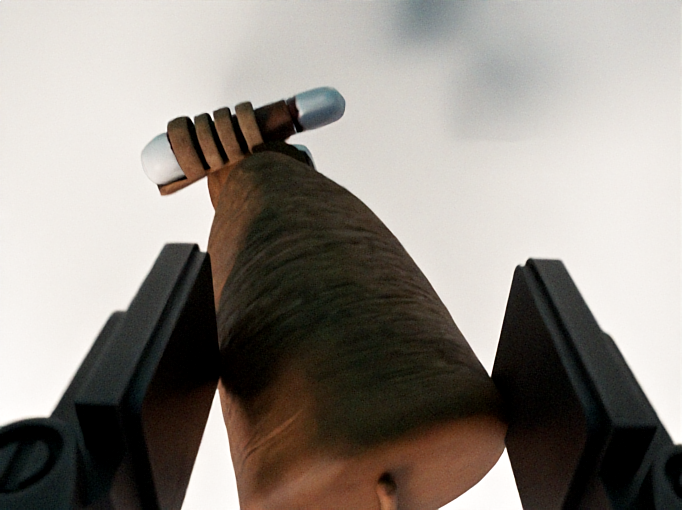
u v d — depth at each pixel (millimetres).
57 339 250
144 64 223
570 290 89
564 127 235
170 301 85
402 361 94
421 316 103
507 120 233
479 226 244
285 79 226
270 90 227
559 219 245
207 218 239
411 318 101
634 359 263
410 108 231
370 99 229
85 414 67
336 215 120
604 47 227
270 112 143
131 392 69
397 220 242
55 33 219
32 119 226
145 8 217
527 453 90
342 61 225
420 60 226
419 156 236
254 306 104
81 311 248
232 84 226
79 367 82
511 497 280
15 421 66
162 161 141
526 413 91
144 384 70
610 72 230
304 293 101
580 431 70
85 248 240
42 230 238
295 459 86
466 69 228
